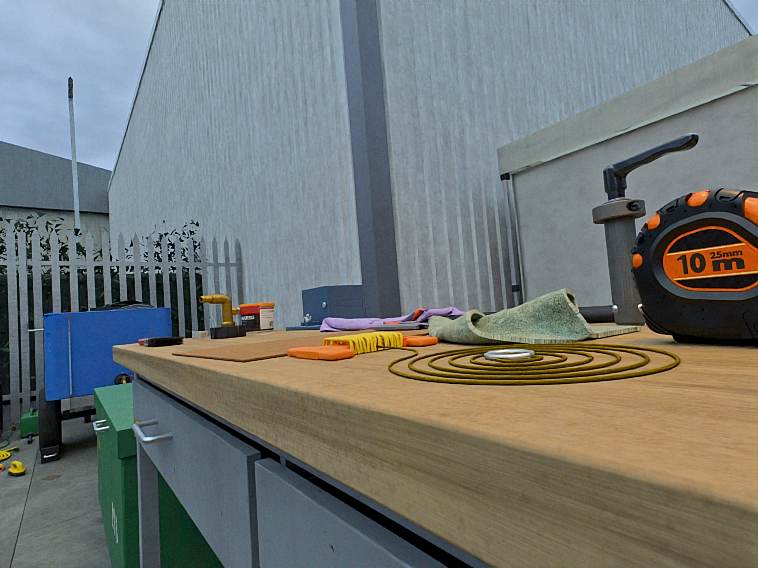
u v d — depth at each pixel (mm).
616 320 429
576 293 3300
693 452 93
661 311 267
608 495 92
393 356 319
